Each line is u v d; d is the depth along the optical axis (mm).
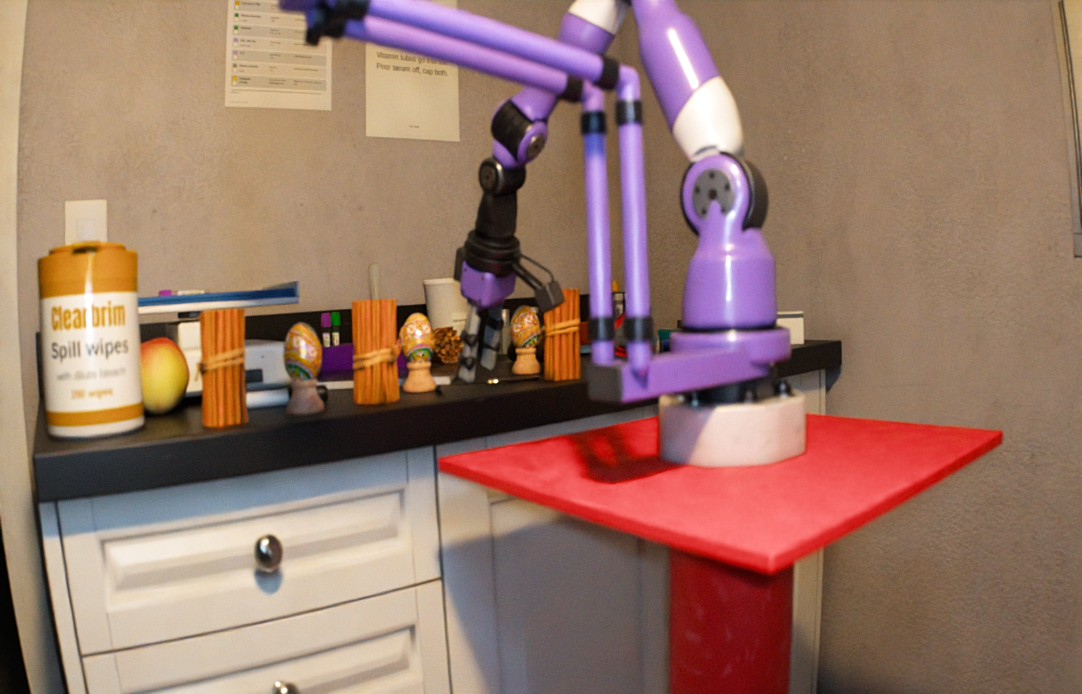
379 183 1466
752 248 696
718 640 690
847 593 1426
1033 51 1059
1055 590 1068
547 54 541
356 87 1429
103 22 1111
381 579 855
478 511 938
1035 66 1059
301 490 795
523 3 1676
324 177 1394
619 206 1860
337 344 1287
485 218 873
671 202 1766
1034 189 1086
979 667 1184
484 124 1616
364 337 862
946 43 1193
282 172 1340
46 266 649
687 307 721
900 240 1308
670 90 720
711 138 703
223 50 1258
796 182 1487
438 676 900
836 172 1410
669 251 1780
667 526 520
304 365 799
